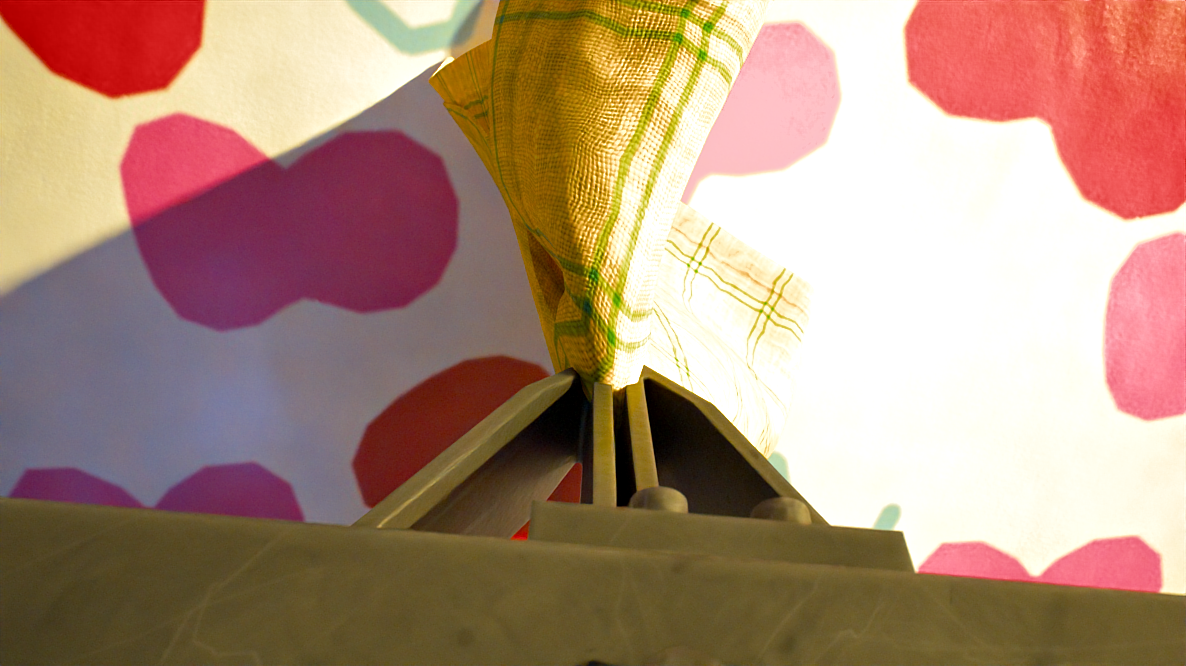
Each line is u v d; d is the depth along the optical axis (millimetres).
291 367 335
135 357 330
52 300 321
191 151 308
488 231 323
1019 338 349
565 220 102
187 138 307
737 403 221
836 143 321
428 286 328
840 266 336
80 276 319
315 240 320
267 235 319
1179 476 373
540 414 99
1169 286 346
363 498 353
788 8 306
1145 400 361
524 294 331
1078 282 344
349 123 309
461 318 333
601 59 105
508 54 116
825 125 319
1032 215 334
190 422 339
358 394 340
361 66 303
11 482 342
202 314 326
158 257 319
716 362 222
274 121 307
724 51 104
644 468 79
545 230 109
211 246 319
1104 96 322
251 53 300
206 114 305
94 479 344
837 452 360
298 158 311
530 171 109
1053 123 324
